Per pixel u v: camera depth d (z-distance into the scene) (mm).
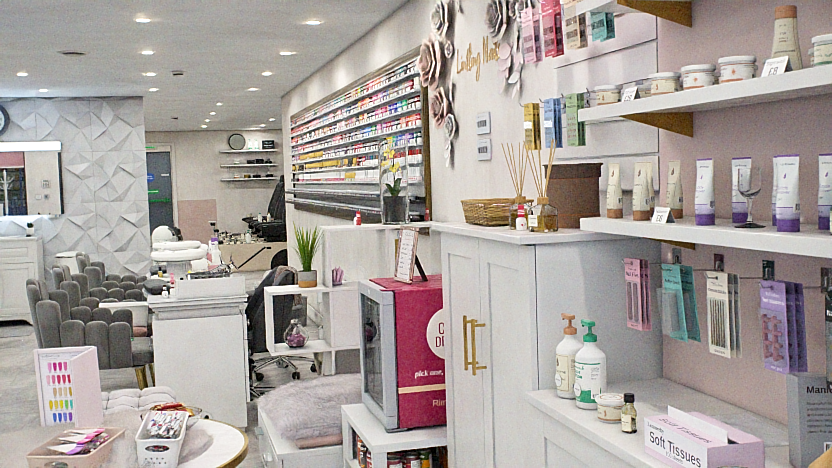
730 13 2063
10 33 5451
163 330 4675
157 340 4669
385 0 4805
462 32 4018
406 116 4865
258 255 13572
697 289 2246
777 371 1774
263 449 4174
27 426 5174
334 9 5013
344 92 6582
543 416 2259
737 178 1922
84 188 9491
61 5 4659
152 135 16047
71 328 4700
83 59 6669
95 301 5648
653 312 2433
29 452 2639
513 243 2348
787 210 1628
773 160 1822
